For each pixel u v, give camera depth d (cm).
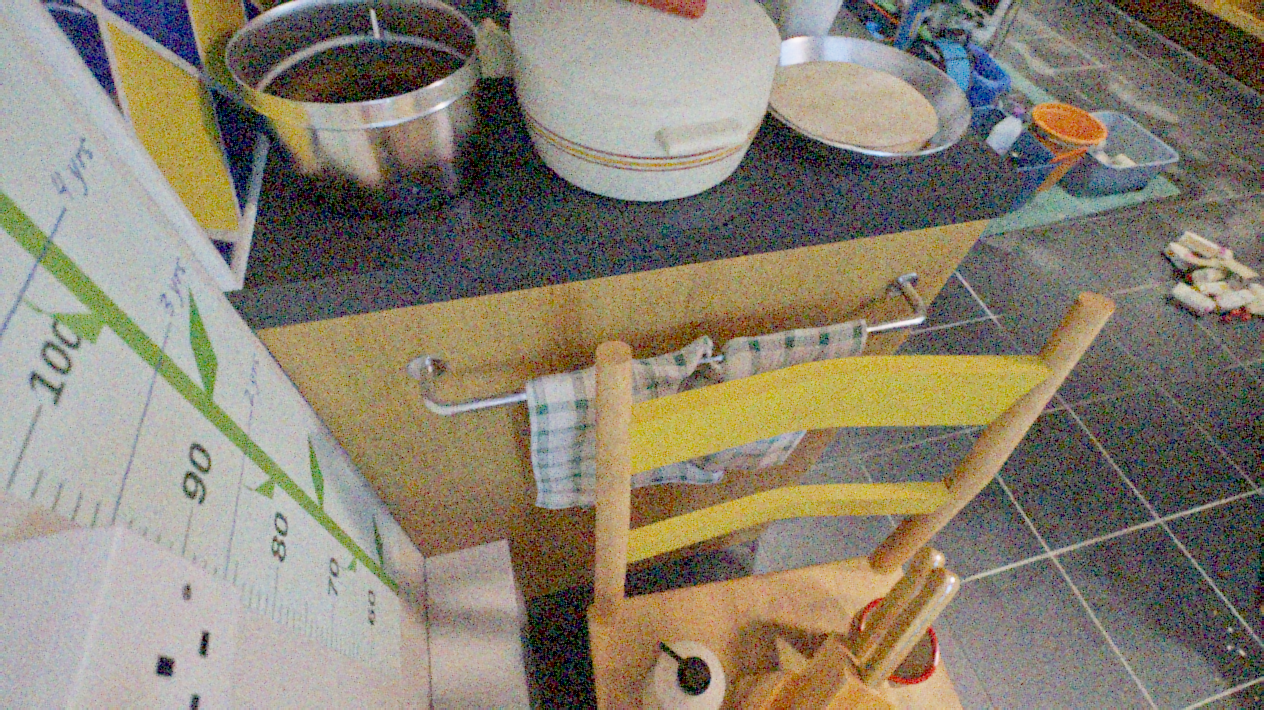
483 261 39.3
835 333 50.0
